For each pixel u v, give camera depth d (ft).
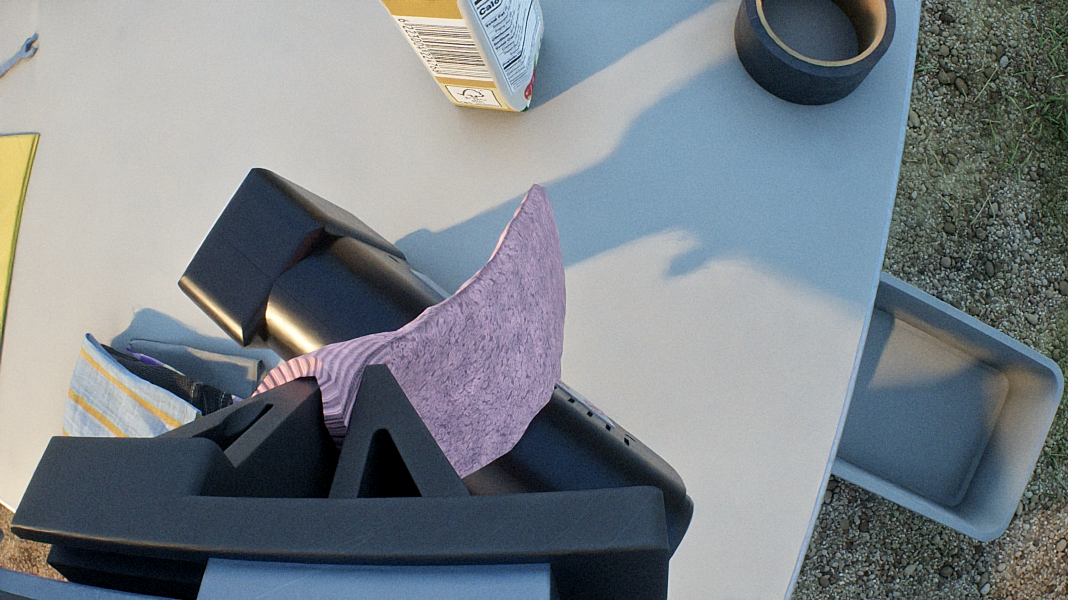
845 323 1.345
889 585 3.412
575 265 1.440
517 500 0.226
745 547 1.328
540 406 0.742
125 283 1.607
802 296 1.364
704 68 1.443
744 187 1.405
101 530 0.233
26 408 1.629
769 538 1.323
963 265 3.534
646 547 0.206
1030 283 3.455
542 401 0.746
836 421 1.328
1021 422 3.138
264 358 1.524
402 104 1.537
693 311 1.395
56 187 1.682
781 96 1.398
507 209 1.474
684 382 1.383
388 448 0.380
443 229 1.491
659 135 1.442
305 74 1.585
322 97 1.571
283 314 0.808
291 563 0.225
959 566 3.355
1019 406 3.215
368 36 1.570
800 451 1.333
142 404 1.454
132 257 1.611
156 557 0.235
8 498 1.617
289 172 1.563
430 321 0.496
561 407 0.803
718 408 1.367
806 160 1.390
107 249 1.628
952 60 3.651
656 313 1.406
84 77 1.709
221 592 0.218
